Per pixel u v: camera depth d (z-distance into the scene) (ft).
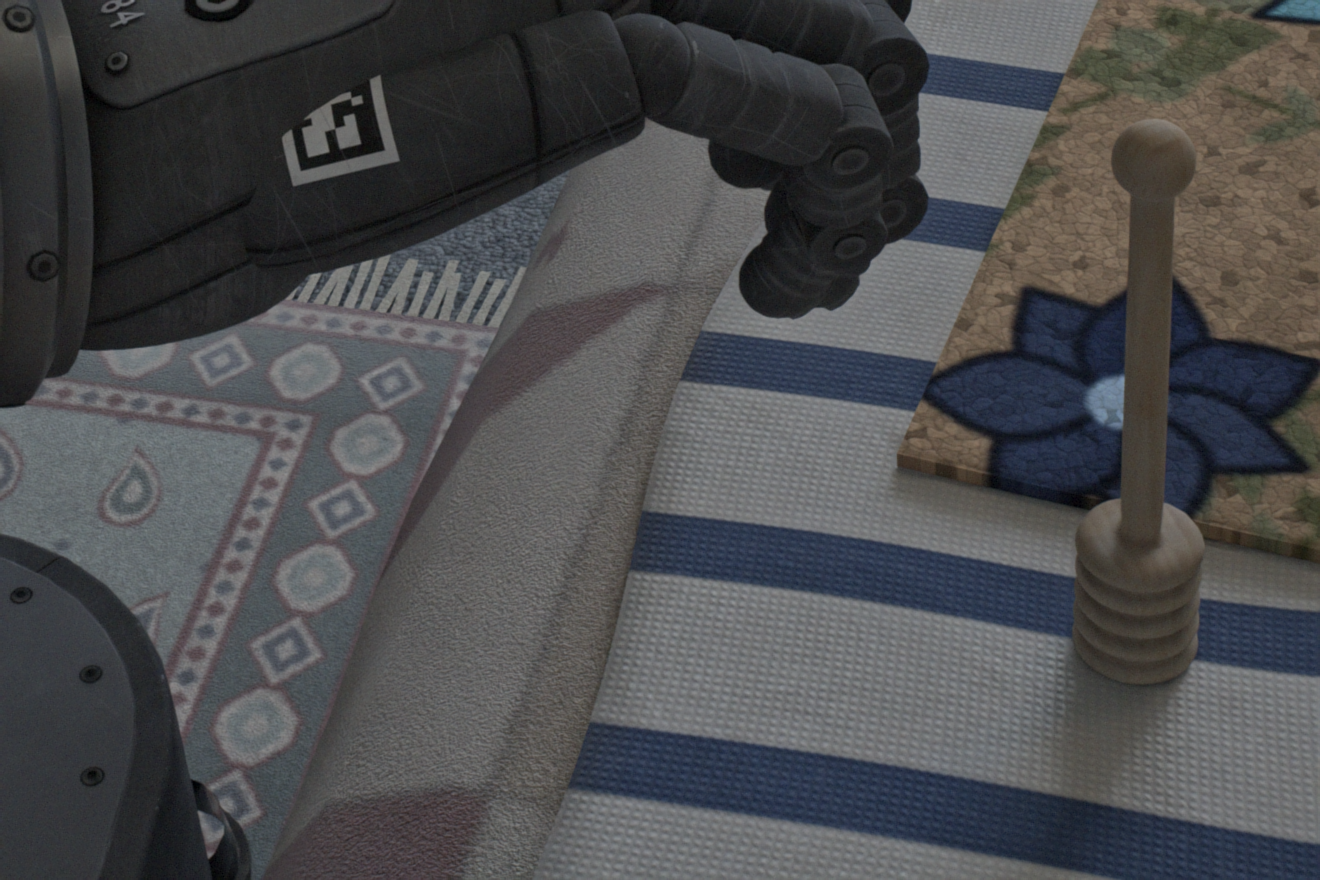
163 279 1.145
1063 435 1.738
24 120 1.110
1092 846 1.506
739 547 1.712
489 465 1.855
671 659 1.647
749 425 1.796
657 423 1.821
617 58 1.135
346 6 1.165
